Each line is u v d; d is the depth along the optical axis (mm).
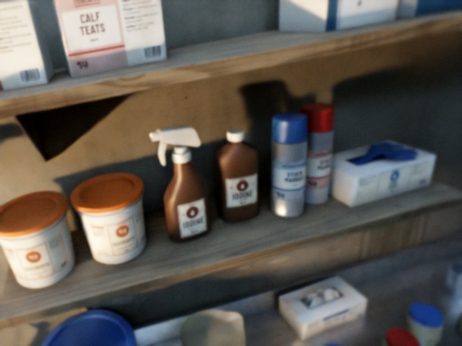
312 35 531
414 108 849
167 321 925
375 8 541
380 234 994
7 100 416
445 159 937
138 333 918
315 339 887
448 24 504
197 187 634
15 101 418
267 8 681
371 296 981
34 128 621
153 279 595
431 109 862
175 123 731
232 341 916
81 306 584
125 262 646
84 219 618
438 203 673
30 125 583
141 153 741
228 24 676
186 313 938
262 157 810
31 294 605
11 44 454
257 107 758
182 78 451
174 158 618
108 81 432
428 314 819
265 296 968
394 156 704
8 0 583
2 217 617
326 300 926
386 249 1024
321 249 967
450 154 933
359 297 915
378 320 910
